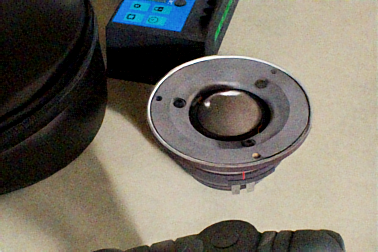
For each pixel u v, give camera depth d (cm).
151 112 46.1
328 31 58.7
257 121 45.9
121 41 54.5
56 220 46.4
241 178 45.3
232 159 43.3
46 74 44.4
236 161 43.1
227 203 47.0
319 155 49.6
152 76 55.1
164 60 54.3
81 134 48.5
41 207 47.1
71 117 46.9
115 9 61.4
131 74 55.3
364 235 45.0
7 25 45.6
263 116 46.5
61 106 45.5
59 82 44.8
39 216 46.6
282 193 47.4
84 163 49.6
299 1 61.5
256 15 60.3
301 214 46.2
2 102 43.2
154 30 53.8
